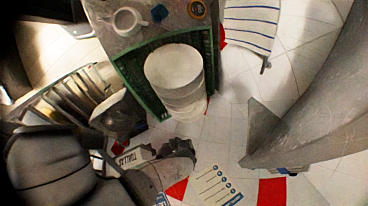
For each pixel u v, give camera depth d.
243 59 0.389
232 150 0.438
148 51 0.322
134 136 0.539
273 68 0.270
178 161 0.116
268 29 0.162
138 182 0.056
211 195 0.272
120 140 0.502
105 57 0.590
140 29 0.245
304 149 0.056
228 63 0.504
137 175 0.064
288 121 0.181
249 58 0.354
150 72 0.298
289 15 0.109
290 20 0.117
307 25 0.083
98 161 0.339
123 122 0.551
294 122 0.134
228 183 0.307
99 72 0.620
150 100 0.491
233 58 0.446
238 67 0.449
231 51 0.429
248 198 0.229
